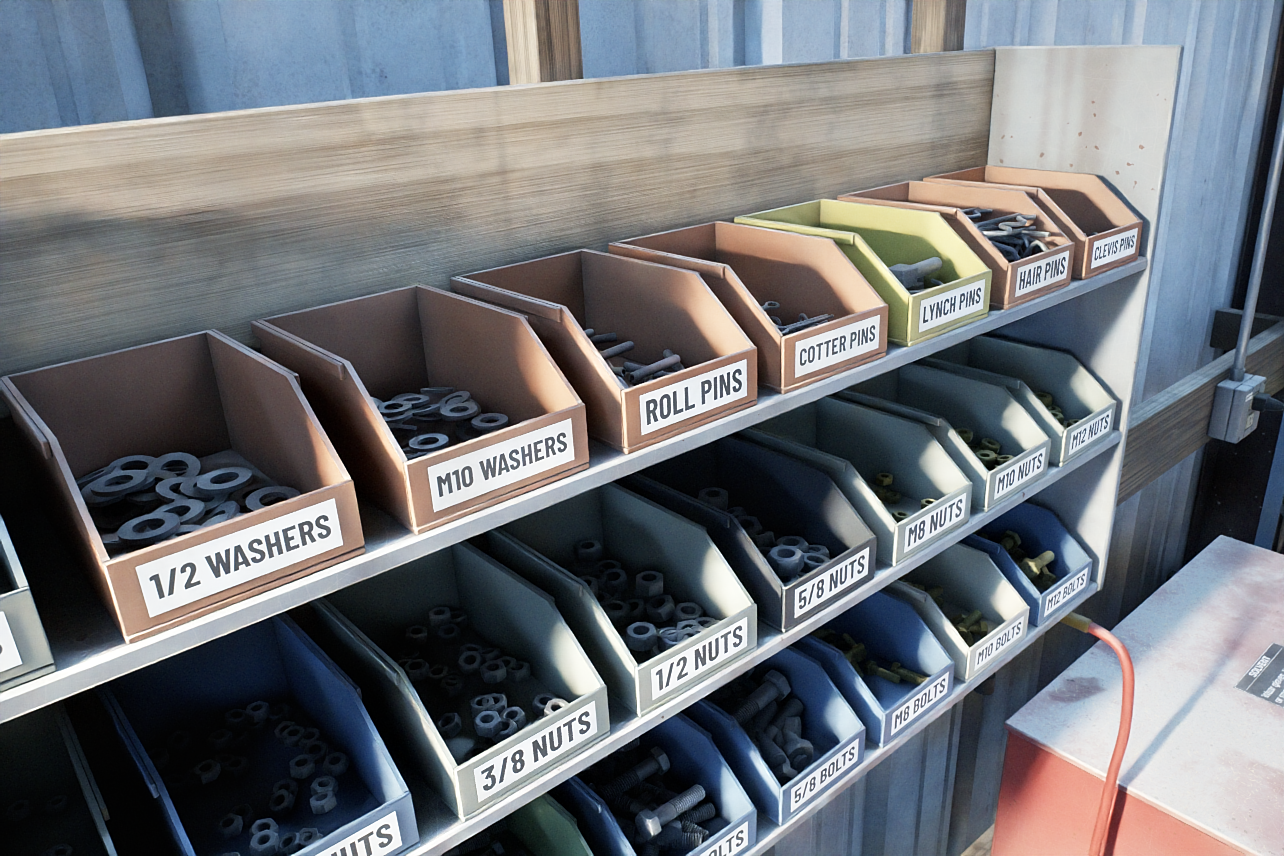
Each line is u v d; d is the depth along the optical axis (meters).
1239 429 1.707
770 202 0.808
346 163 0.565
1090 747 1.282
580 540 0.755
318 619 0.620
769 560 0.702
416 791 0.550
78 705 0.546
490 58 0.855
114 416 0.509
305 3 0.732
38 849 0.512
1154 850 1.211
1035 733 1.314
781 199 0.816
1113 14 1.535
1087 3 1.475
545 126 0.647
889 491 0.866
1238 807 1.167
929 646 0.884
